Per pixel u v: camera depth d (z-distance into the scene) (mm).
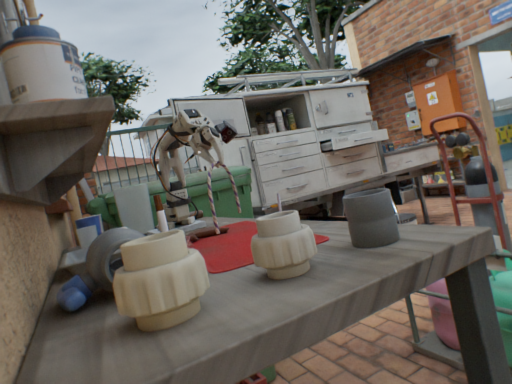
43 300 555
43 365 301
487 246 417
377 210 440
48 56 365
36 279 531
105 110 363
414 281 358
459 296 430
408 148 3657
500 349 426
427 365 1554
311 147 3119
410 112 5852
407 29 5752
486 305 422
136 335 323
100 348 311
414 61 5757
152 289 309
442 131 5500
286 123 3315
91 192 4465
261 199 2854
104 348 309
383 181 3472
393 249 418
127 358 280
